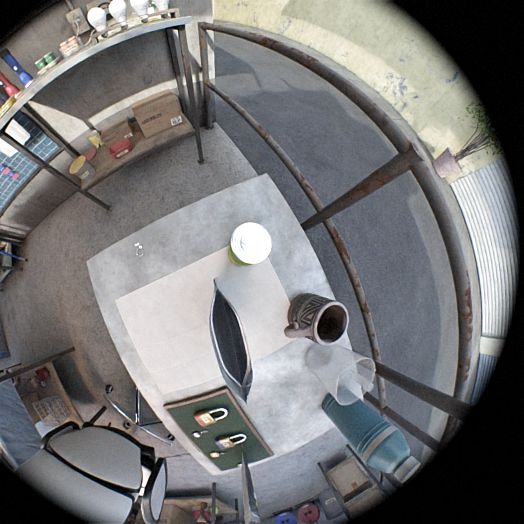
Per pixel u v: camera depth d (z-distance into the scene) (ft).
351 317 2.712
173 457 2.014
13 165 1.480
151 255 1.203
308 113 3.941
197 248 1.207
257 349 1.049
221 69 4.678
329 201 3.246
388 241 3.022
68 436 0.735
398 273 2.836
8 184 1.646
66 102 1.440
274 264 1.172
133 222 3.216
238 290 1.141
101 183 3.471
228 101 2.145
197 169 3.432
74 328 2.754
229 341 0.818
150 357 1.044
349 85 0.579
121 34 0.570
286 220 1.237
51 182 2.636
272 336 1.066
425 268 2.796
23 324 2.697
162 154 3.564
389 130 0.533
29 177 1.997
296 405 0.919
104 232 3.193
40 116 1.292
